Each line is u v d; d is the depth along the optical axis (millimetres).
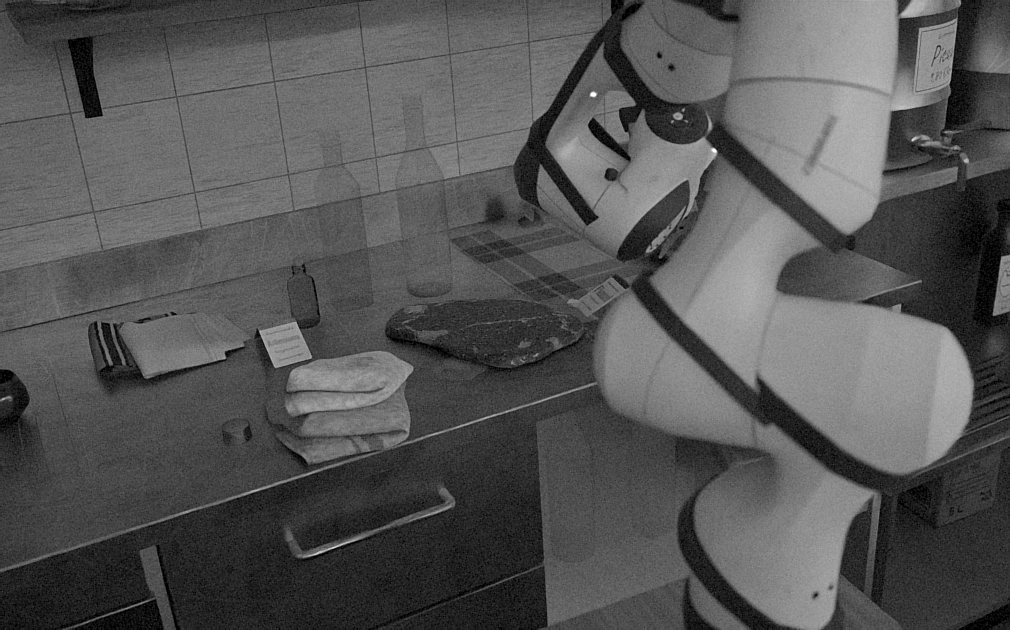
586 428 2022
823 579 759
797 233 697
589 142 1136
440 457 1274
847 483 696
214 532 1163
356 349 1452
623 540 1702
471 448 1291
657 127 1096
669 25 917
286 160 1697
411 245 1806
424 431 1244
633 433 1997
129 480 1182
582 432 2010
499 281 1643
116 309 1624
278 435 1246
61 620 1115
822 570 754
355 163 1755
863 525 1790
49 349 1506
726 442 736
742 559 748
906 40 1712
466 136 1835
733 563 754
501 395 1313
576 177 1117
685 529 791
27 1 1436
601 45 1004
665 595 1034
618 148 1168
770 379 687
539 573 1419
